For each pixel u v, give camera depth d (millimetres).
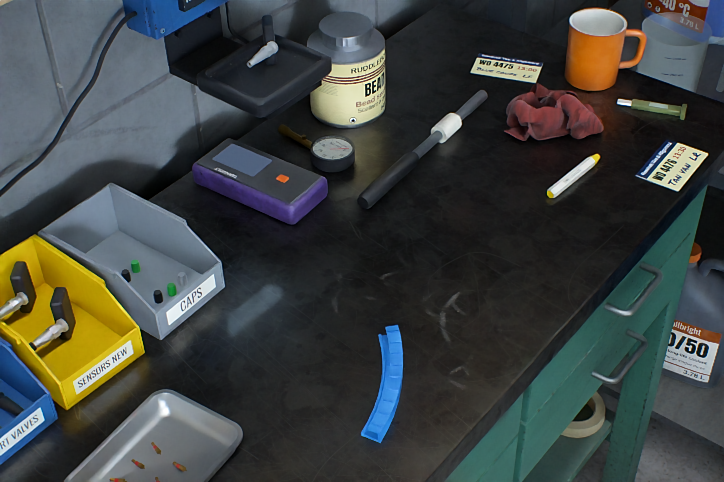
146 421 1096
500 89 1572
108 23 1279
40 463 1068
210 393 1135
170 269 1278
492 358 1166
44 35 1210
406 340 1189
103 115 1334
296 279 1267
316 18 1604
